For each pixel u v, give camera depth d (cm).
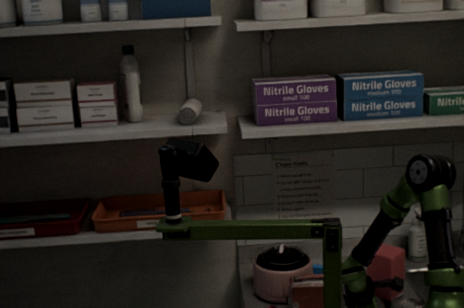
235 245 214.8
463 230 209.0
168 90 201.8
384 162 210.1
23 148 203.6
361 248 138.9
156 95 202.0
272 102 185.2
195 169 113.9
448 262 119.4
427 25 201.5
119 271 214.8
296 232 112.6
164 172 112.9
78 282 214.9
